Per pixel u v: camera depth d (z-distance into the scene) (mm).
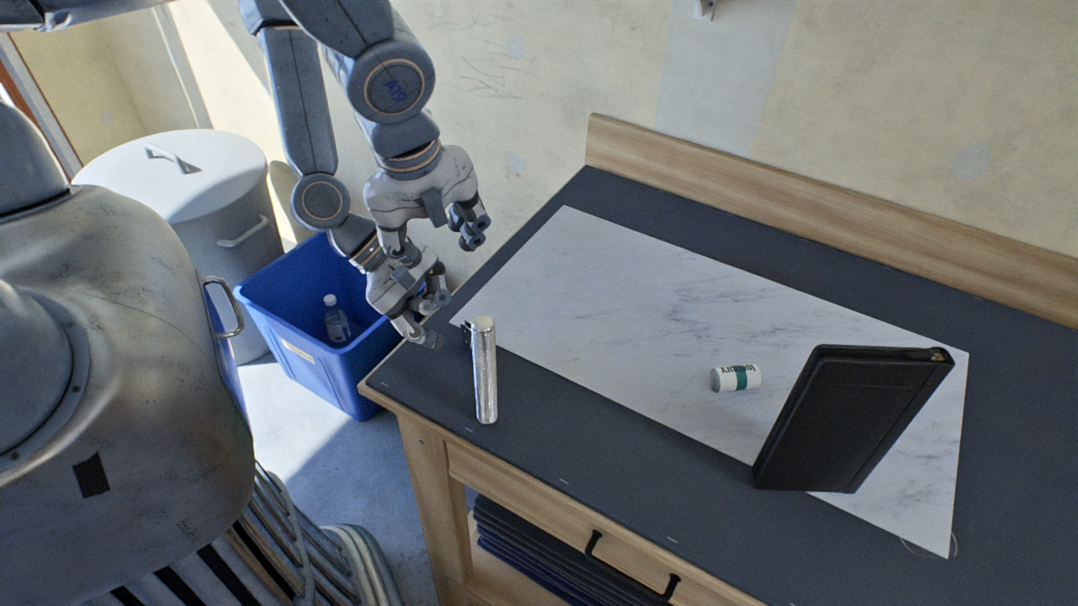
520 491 853
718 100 1072
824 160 1041
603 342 902
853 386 596
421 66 447
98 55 1987
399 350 881
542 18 1150
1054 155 872
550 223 1104
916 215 1000
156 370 506
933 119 922
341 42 409
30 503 461
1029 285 974
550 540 1112
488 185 1488
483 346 686
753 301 976
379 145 489
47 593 545
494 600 1241
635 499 728
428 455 943
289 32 717
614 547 809
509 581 1269
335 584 1120
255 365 1929
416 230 1744
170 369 516
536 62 1214
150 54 1900
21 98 1849
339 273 1947
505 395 831
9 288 421
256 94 1745
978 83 867
